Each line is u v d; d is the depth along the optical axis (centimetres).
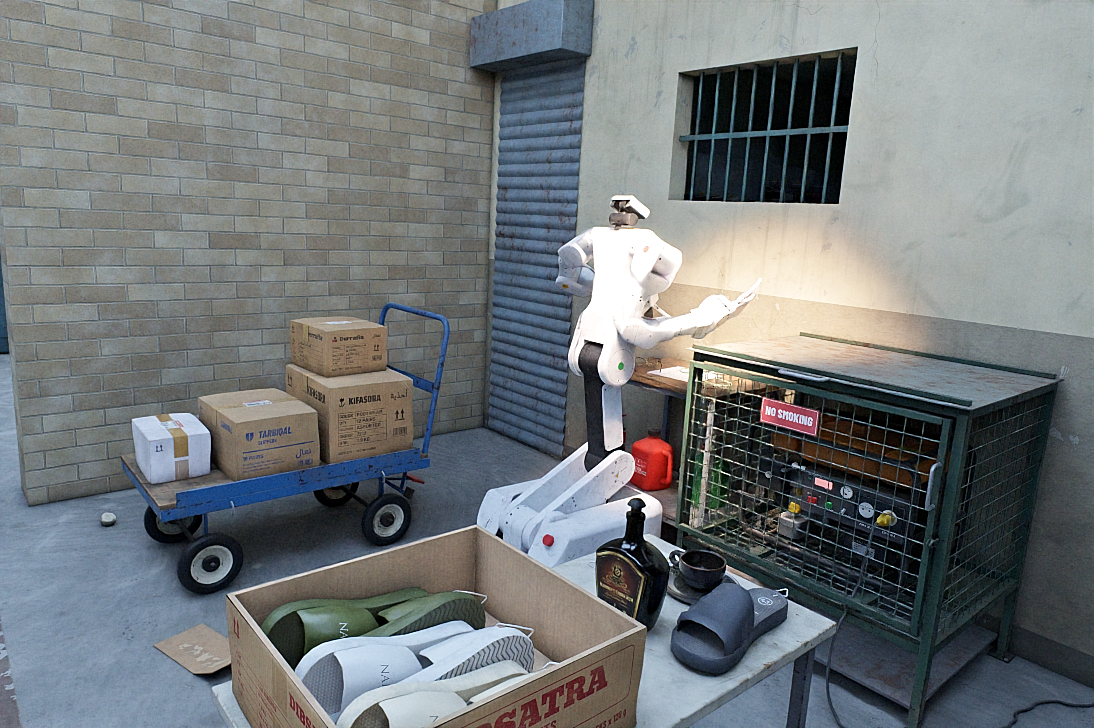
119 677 222.2
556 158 419.9
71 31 317.1
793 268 313.1
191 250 363.6
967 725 220.9
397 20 411.5
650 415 383.1
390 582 116.4
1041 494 249.3
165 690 217.4
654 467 336.3
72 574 280.4
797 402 310.3
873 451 242.1
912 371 237.9
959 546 257.6
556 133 418.6
